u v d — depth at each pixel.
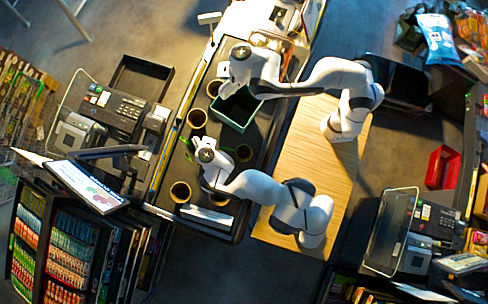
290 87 0.971
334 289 2.186
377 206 1.891
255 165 1.624
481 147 1.831
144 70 1.840
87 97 1.494
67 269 0.965
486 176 1.725
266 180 1.029
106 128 1.469
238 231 1.574
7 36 2.420
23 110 1.963
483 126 1.905
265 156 1.647
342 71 0.983
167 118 1.629
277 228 0.998
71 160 1.166
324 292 2.296
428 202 1.629
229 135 1.663
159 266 2.183
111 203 1.076
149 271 1.946
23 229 0.944
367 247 1.816
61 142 1.315
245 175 1.084
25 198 0.974
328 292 2.171
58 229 0.988
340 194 1.703
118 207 1.089
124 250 1.252
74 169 1.111
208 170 1.247
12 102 1.769
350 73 0.984
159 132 1.550
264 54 0.956
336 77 0.985
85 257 0.998
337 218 1.675
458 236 1.705
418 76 2.480
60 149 1.311
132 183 1.549
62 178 0.972
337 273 2.241
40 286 0.888
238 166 1.638
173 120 1.622
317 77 0.978
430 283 1.633
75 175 1.071
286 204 1.009
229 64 0.976
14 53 1.593
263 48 0.977
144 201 1.530
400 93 2.418
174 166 1.596
